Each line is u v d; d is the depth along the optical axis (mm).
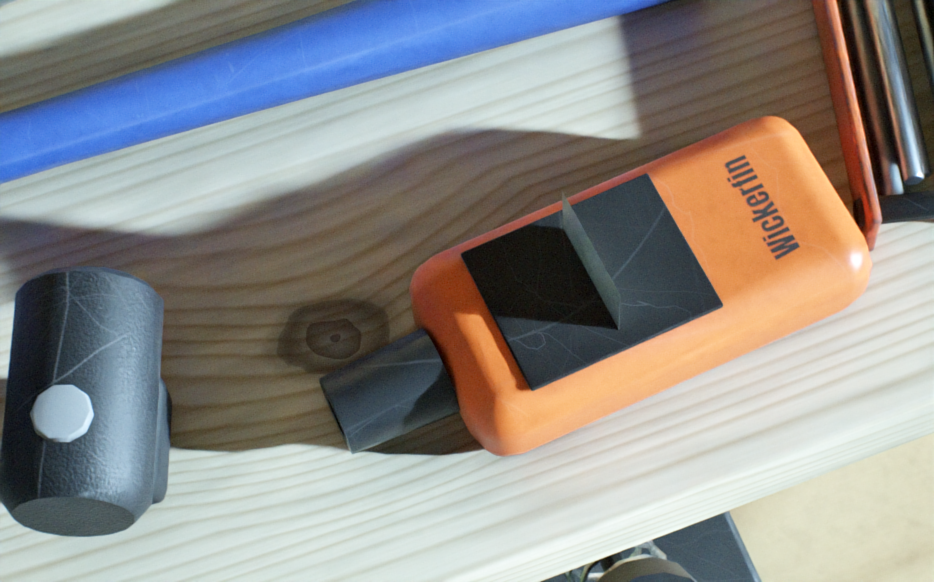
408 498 399
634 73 438
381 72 431
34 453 365
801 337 409
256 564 395
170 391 411
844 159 425
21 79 446
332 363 412
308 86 427
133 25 450
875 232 407
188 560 396
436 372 389
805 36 439
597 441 402
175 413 409
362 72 428
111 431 368
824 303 396
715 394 405
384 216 426
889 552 678
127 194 432
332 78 428
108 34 450
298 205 428
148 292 385
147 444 375
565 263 394
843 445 402
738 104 433
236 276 422
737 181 400
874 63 428
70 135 420
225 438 406
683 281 390
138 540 398
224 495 401
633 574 574
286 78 425
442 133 434
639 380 389
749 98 433
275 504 400
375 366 391
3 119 421
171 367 414
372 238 424
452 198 427
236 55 424
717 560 667
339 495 400
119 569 396
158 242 426
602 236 396
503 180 428
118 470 366
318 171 432
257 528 398
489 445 391
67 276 379
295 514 399
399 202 427
